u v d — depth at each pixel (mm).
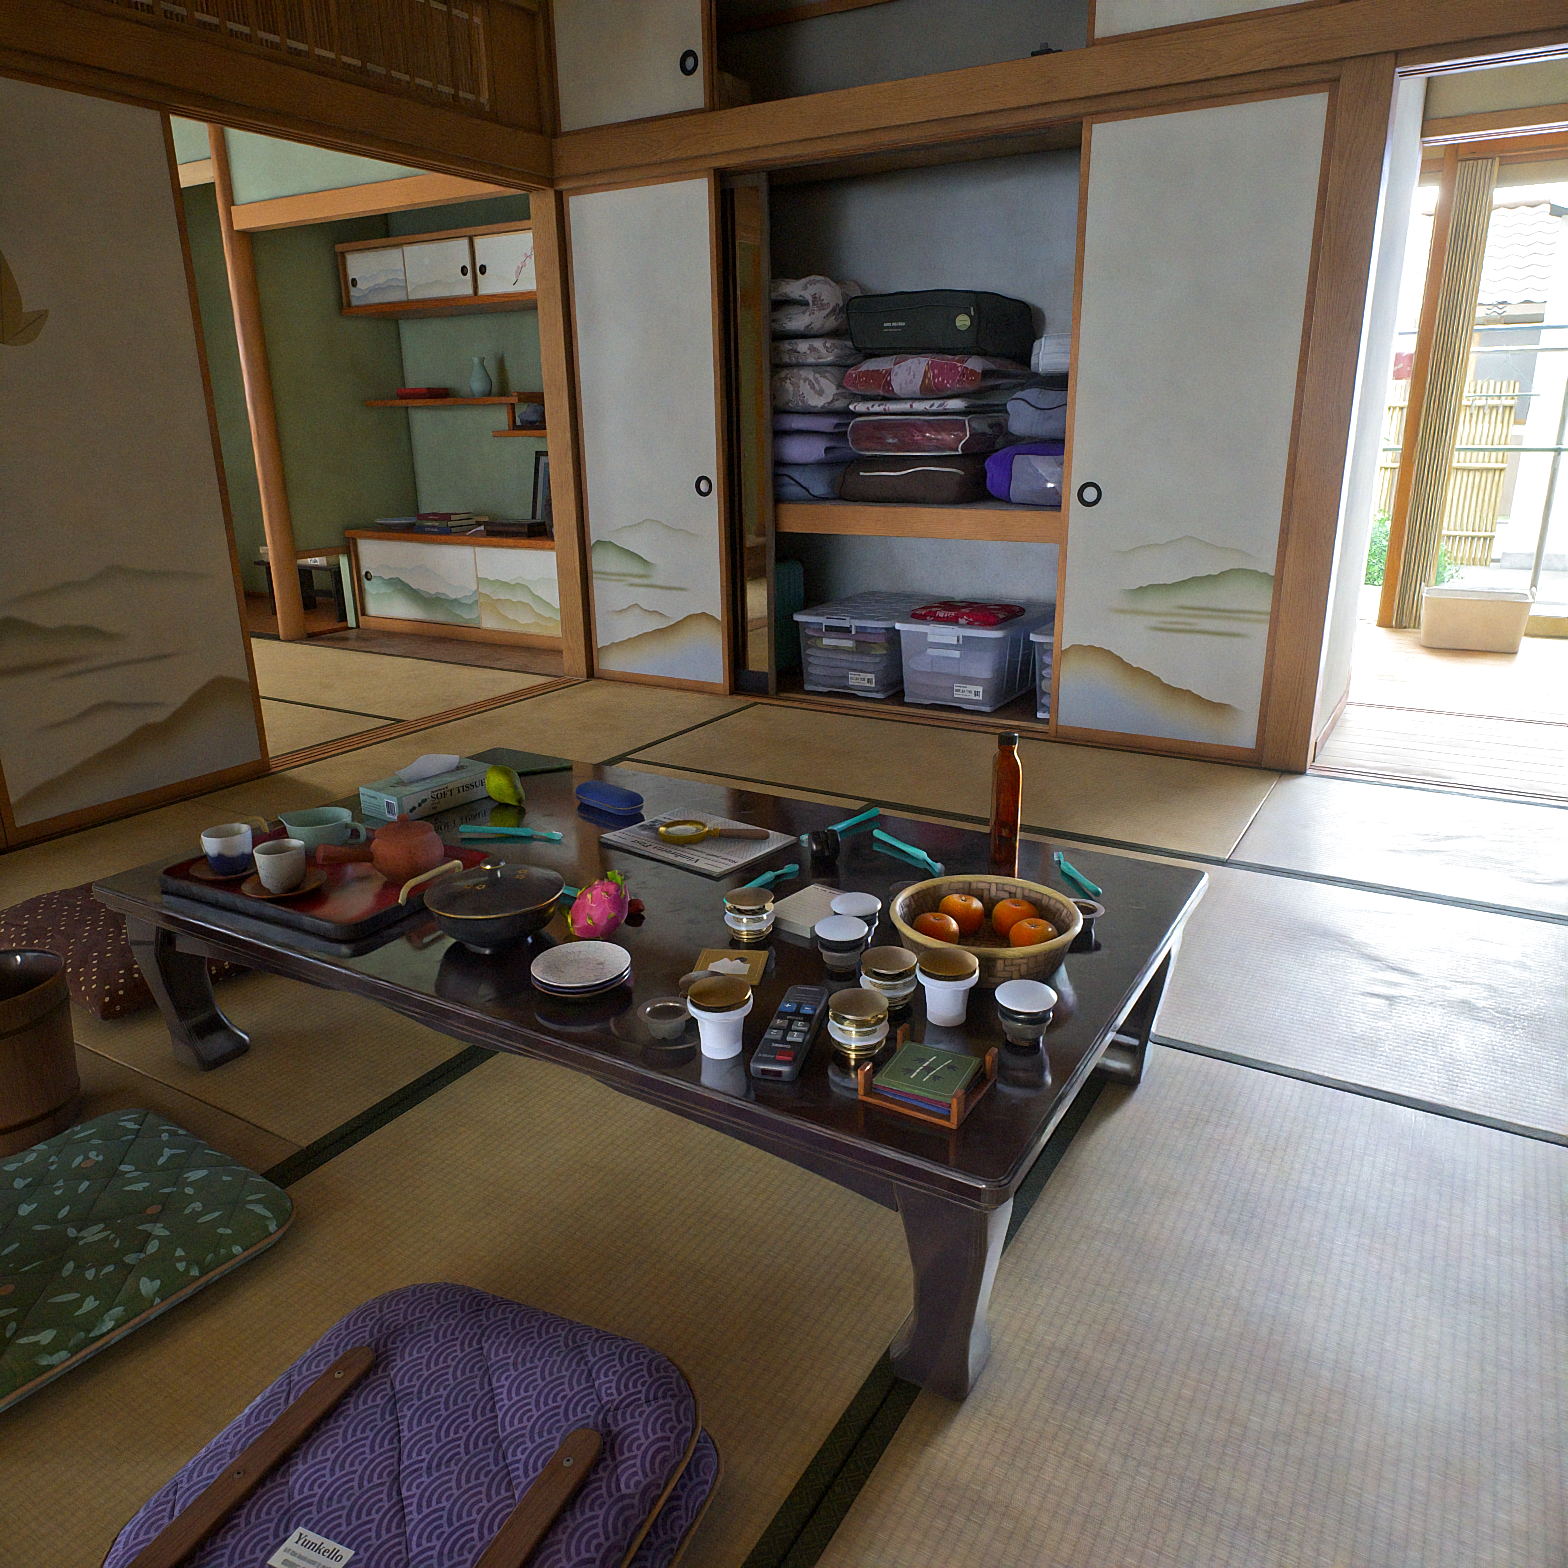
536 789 2338
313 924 1680
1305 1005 2149
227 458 7234
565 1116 1837
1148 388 3502
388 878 1851
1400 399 11600
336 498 6029
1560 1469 1204
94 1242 1460
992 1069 1280
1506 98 3597
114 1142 1664
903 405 4092
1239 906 2582
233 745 3571
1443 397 5404
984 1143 1183
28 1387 1279
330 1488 1049
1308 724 3476
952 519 4075
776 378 4369
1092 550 3718
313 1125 1823
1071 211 4326
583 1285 1478
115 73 2976
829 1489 1193
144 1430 1274
